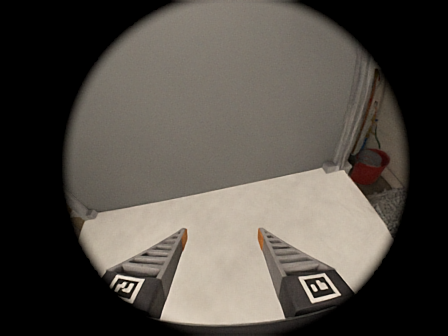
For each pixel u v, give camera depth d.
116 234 0.557
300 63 0.361
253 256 0.436
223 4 0.264
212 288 0.388
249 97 0.407
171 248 0.110
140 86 0.350
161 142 0.463
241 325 0.059
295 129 0.493
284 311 0.075
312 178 0.605
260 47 0.330
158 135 0.446
